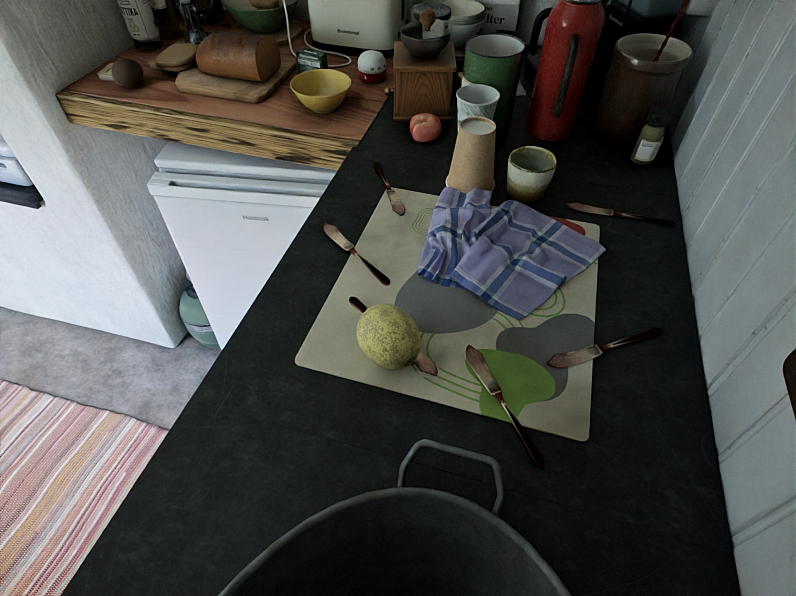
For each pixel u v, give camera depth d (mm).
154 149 1477
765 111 643
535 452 562
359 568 555
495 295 722
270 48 1145
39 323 1861
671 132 1029
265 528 516
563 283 745
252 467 559
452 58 1008
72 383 1689
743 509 503
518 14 1253
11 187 1382
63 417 1599
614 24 1129
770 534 456
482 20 1228
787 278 511
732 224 658
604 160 969
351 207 872
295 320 701
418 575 570
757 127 655
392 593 585
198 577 487
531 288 733
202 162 1151
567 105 959
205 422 596
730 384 577
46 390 1671
